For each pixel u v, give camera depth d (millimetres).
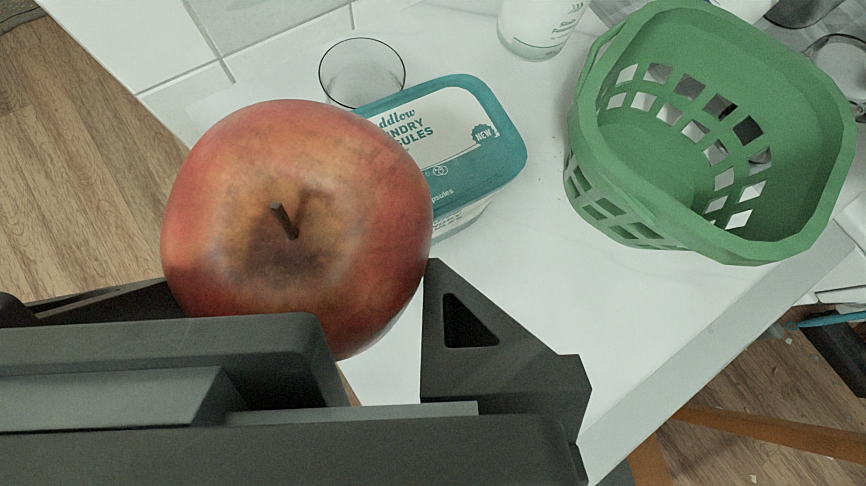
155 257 1238
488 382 71
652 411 415
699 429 1242
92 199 1271
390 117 295
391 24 464
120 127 1349
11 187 1258
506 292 385
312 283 80
